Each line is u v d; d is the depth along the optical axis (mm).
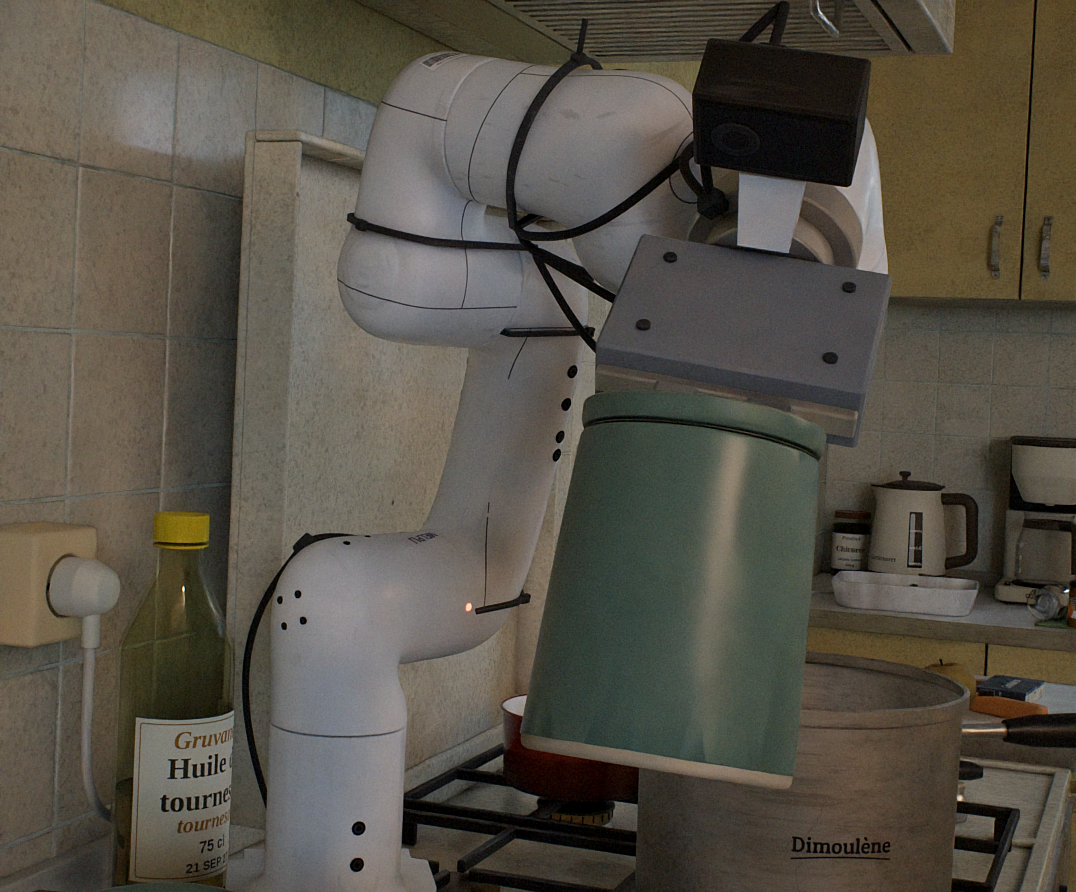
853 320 694
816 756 1053
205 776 1043
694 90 663
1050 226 3086
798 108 653
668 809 1107
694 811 1088
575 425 2041
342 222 1279
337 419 1289
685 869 1093
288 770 951
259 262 1153
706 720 534
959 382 3481
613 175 818
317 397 1256
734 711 538
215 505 1273
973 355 3470
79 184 1096
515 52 1636
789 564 559
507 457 1025
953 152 3177
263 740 1156
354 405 1314
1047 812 1624
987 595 3301
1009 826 1439
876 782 1059
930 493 3296
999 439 3454
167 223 1193
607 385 692
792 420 564
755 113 660
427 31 1553
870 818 1059
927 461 3506
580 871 1387
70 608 1013
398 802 971
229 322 1279
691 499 549
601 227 839
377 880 957
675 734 532
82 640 1022
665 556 546
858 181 755
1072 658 2852
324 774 943
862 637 2979
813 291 708
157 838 1033
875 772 1059
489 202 898
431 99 888
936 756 1085
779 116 658
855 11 1389
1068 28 3101
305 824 946
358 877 949
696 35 1520
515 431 1022
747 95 658
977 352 3467
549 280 945
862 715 1050
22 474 1056
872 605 3003
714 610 541
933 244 3192
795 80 659
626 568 549
